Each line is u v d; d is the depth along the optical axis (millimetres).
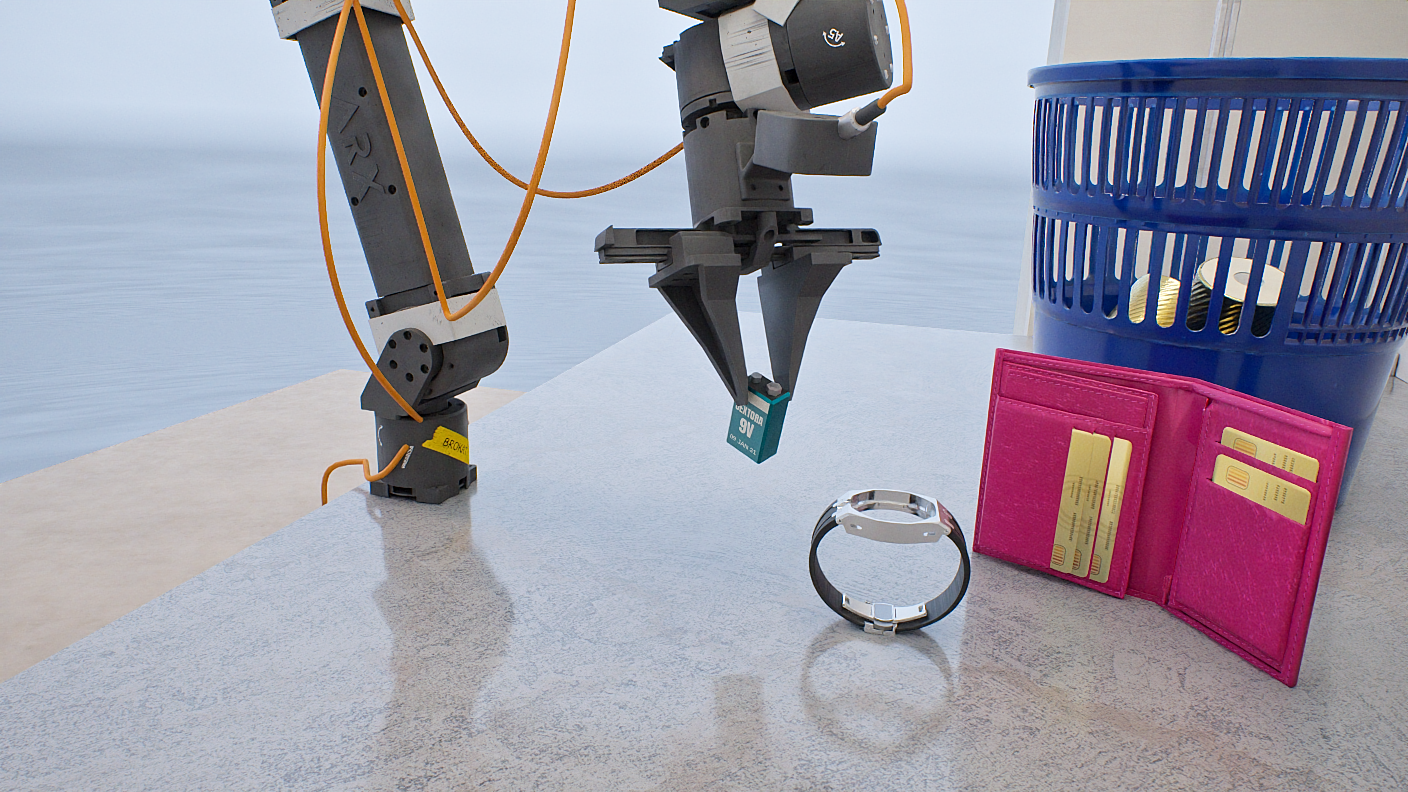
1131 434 528
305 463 2728
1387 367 664
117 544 2189
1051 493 559
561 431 811
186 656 461
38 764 383
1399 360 1111
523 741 406
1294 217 597
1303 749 422
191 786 373
